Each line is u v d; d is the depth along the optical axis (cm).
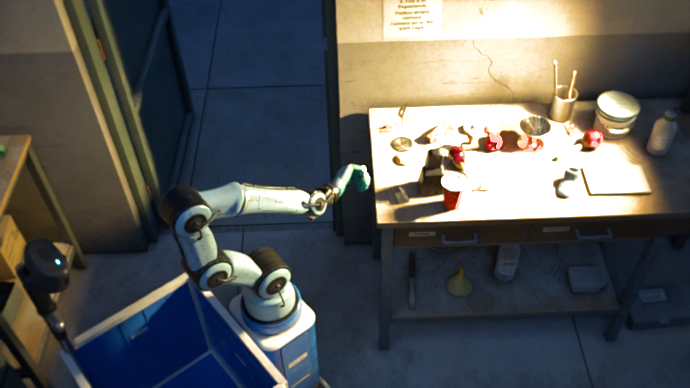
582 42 253.3
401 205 235.5
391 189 240.5
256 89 413.9
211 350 273.5
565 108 257.2
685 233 245.4
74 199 303.9
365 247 333.1
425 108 268.9
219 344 257.5
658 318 297.4
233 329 224.6
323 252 331.4
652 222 240.0
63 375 289.7
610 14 245.0
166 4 343.2
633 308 300.9
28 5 234.1
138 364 248.8
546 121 250.6
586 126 260.9
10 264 294.2
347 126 278.8
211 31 454.4
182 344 259.7
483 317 280.9
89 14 429.7
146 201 320.9
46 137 277.2
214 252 193.3
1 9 234.8
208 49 441.2
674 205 234.0
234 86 416.0
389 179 243.7
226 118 396.8
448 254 298.5
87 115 269.8
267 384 226.2
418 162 249.2
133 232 321.5
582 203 235.1
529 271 292.0
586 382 284.8
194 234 181.0
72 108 267.0
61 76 255.8
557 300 282.2
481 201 236.3
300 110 400.7
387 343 291.9
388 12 241.0
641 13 245.2
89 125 273.5
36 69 253.2
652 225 241.2
